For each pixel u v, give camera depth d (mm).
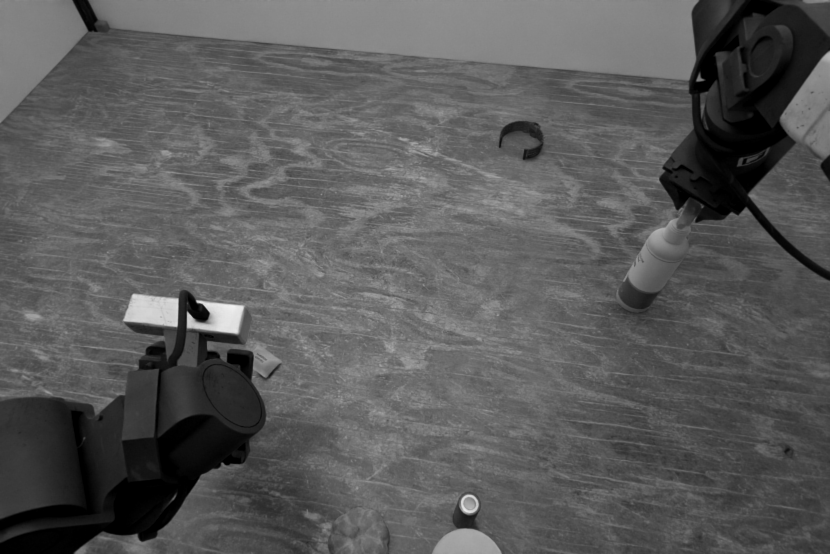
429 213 802
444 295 715
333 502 561
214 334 403
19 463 273
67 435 303
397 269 740
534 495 564
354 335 679
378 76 1008
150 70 1022
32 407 296
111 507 305
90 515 292
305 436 602
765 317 694
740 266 742
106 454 313
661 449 593
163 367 430
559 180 843
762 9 378
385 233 779
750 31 374
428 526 547
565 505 558
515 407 622
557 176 848
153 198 822
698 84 435
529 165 863
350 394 632
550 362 656
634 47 963
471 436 602
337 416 616
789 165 862
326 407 623
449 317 695
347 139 902
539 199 819
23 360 659
